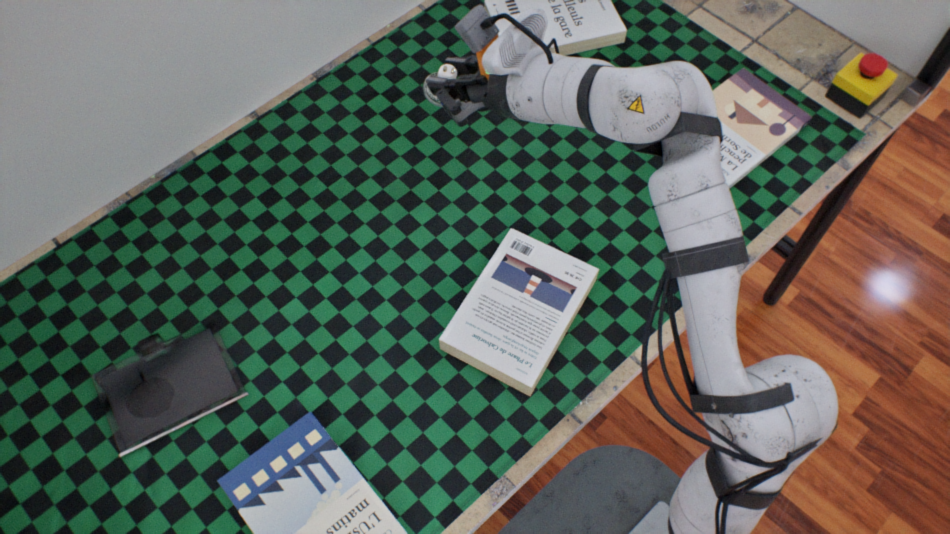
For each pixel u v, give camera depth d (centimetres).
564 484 145.9
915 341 192.0
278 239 121.1
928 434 180.7
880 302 197.3
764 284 200.1
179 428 106.1
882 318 195.1
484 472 103.2
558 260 115.1
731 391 74.0
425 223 122.3
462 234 121.2
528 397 108.2
